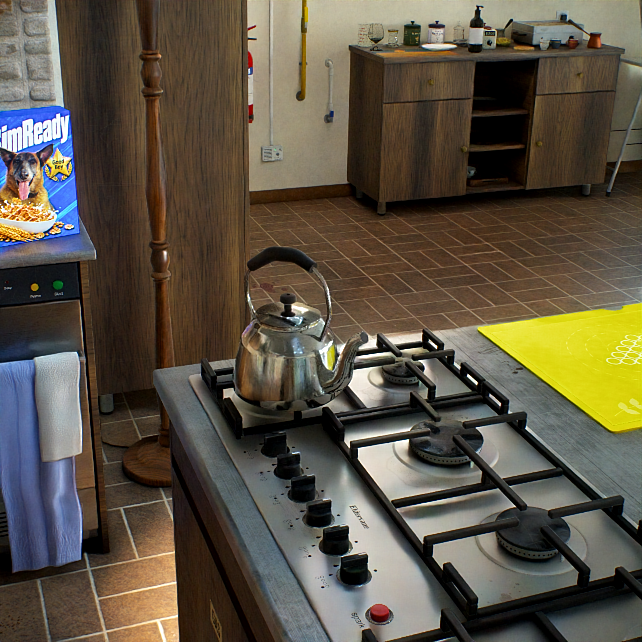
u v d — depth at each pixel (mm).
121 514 2975
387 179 5616
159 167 2832
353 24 5732
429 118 5563
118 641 2474
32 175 2416
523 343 1907
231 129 3256
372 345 1899
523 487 1443
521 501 1334
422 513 1377
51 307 2468
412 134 5564
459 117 5626
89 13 2970
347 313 4424
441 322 4351
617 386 1747
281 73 5694
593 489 1441
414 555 1290
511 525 1290
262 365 1533
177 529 1863
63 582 2679
